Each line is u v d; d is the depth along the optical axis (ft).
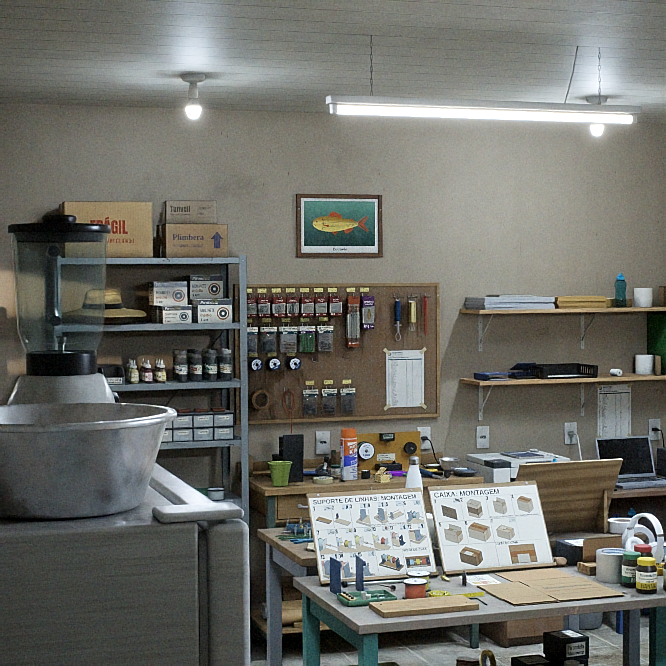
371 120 23.645
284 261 23.258
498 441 24.590
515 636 22.654
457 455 24.355
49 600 5.212
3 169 21.787
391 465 23.059
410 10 14.520
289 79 19.488
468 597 14.906
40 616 5.203
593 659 21.957
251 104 22.243
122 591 5.296
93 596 5.262
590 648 22.611
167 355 22.700
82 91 20.541
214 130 22.810
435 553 16.588
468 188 24.241
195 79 18.888
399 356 23.871
